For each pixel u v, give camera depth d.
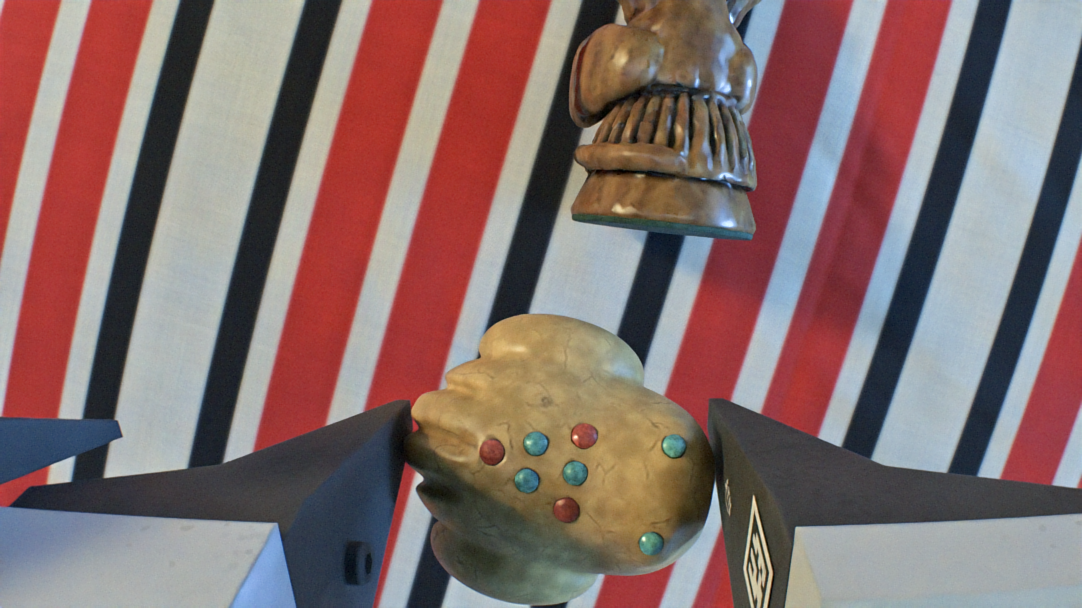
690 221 0.168
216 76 0.207
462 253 0.213
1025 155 0.211
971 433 0.219
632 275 0.214
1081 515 0.077
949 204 0.212
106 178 0.210
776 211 0.212
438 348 0.216
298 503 0.090
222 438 0.218
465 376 0.132
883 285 0.214
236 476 0.099
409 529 0.221
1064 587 0.067
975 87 0.209
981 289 0.215
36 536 0.080
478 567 0.129
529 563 0.128
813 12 0.206
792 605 0.080
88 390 0.216
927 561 0.073
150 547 0.078
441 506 0.128
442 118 0.209
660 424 0.123
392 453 0.131
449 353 0.216
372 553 0.107
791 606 0.080
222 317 0.214
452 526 0.130
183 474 0.100
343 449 0.112
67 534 0.080
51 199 0.211
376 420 0.129
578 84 0.186
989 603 0.068
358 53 0.207
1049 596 0.068
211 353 0.215
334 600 0.099
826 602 0.069
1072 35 0.207
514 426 0.124
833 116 0.209
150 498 0.091
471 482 0.124
